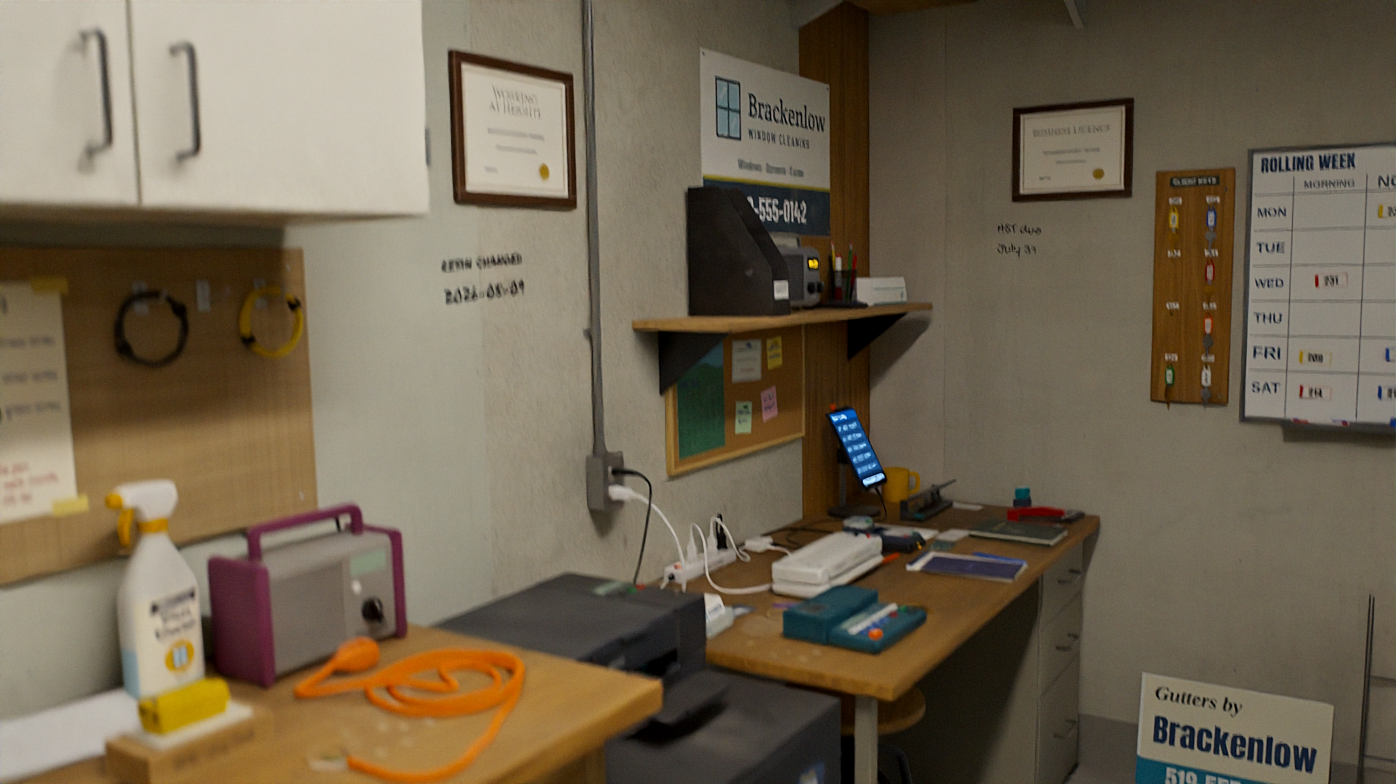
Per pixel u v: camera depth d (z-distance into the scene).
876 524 2.931
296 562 1.441
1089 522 2.909
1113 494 2.999
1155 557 2.955
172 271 1.450
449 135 1.872
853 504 3.102
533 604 1.890
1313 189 2.647
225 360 1.523
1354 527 2.684
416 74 1.408
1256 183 2.715
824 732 1.780
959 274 3.174
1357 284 2.617
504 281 2.004
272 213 1.267
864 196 3.279
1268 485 2.783
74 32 1.044
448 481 1.909
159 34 1.117
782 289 2.414
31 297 1.300
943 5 3.098
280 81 1.240
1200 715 2.908
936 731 2.841
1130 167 2.871
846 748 2.370
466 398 1.936
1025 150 3.025
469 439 1.947
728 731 1.707
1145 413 2.931
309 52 1.271
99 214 1.204
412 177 1.412
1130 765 3.048
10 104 0.999
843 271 2.904
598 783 1.390
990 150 3.087
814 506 3.097
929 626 2.096
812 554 2.383
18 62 1.003
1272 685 2.825
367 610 1.530
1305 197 2.659
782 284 2.413
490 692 1.369
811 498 3.079
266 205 1.233
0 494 1.280
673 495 2.498
